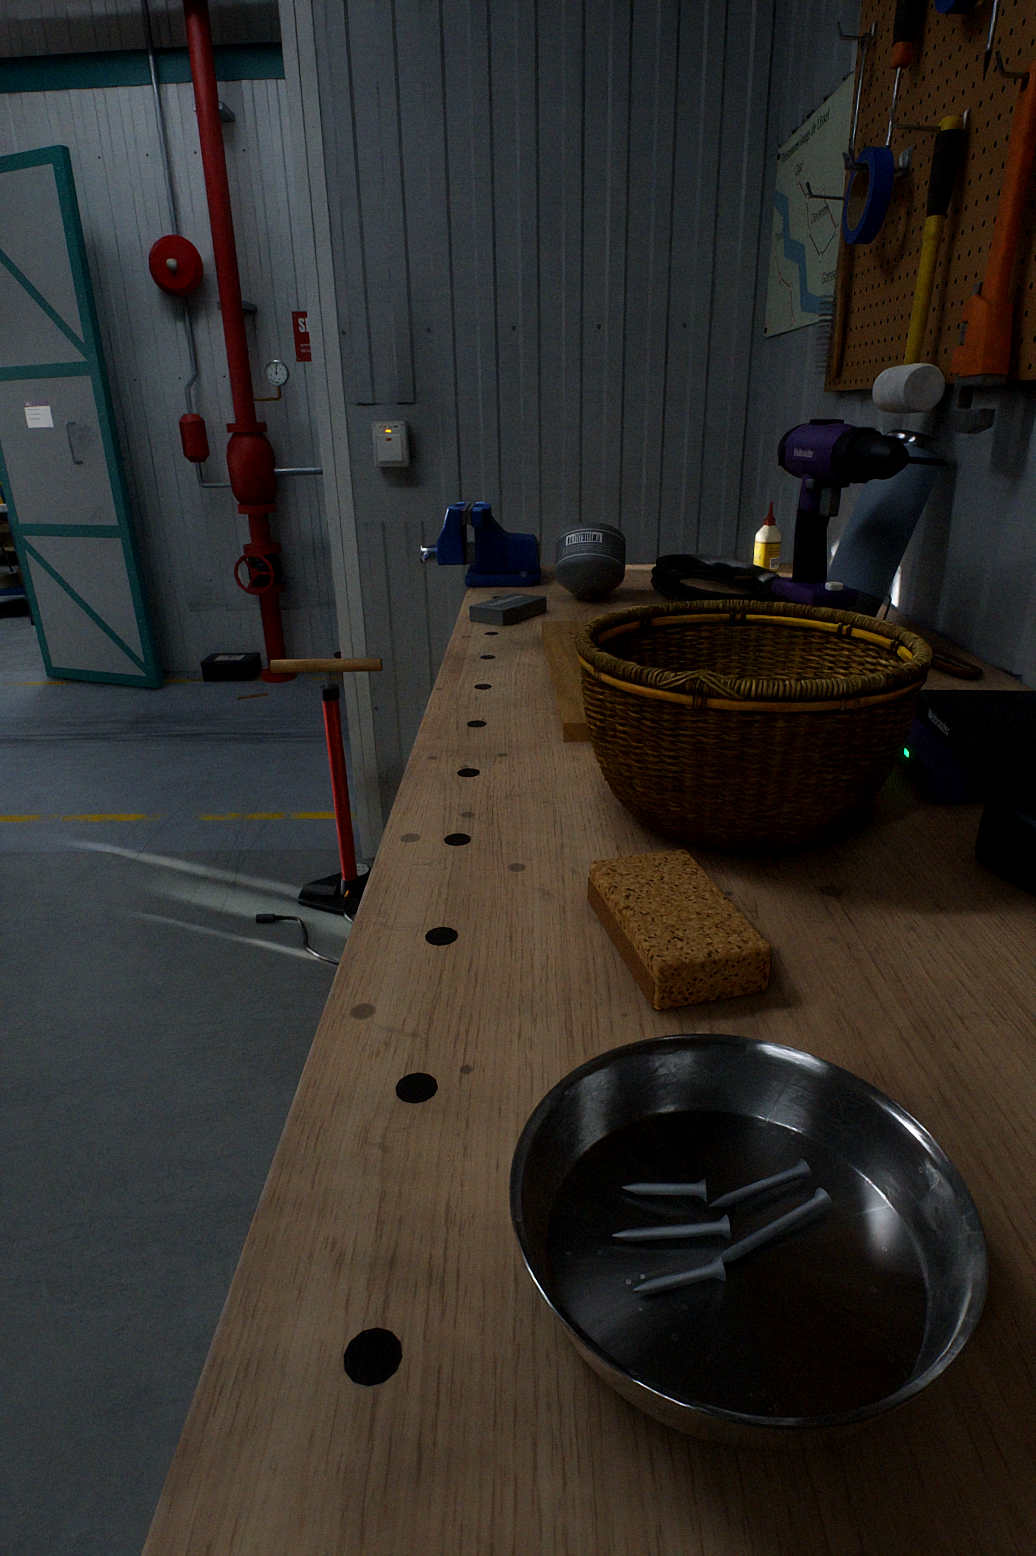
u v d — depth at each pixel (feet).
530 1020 1.377
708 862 1.843
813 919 1.631
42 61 10.786
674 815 1.800
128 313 12.012
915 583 3.861
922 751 2.153
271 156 11.243
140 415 12.576
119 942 6.842
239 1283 0.961
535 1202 0.964
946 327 3.357
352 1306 0.935
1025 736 2.046
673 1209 0.998
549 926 1.627
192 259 11.445
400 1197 1.068
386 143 5.801
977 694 2.348
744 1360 0.833
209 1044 5.710
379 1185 1.085
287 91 5.674
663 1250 0.949
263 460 12.118
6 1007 6.092
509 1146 1.140
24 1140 4.949
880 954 1.522
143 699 12.766
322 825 8.736
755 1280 0.912
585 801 2.141
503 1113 1.195
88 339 11.201
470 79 5.653
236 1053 5.626
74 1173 4.728
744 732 1.626
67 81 10.877
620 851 1.897
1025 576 2.952
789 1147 1.079
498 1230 1.021
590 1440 0.805
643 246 6.056
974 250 3.121
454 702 2.885
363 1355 0.883
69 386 11.596
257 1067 5.502
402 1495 0.764
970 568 3.366
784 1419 0.699
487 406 6.484
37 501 12.573
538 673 3.183
